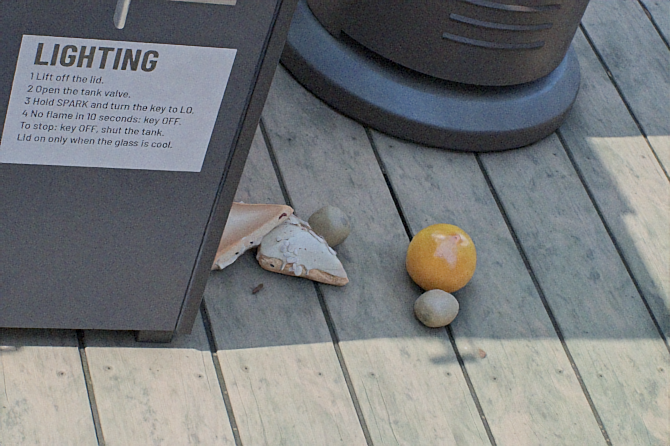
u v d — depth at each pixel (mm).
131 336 1815
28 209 1624
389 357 1906
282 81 2247
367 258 2024
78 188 1622
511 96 2254
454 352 1945
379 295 1980
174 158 1627
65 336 1788
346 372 1873
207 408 1768
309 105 2224
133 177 1631
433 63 2180
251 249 1977
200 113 1596
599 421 1927
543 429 1888
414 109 2196
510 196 2198
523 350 1979
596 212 2226
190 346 1830
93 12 1484
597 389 1963
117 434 1705
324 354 1879
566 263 2126
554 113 2293
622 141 2373
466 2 2116
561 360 1985
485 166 2233
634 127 2410
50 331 1787
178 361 1808
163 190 1653
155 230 1687
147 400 1752
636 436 1921
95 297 1731
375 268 2014
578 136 2350
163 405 1753
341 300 1955
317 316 1923
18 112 1538
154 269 1725
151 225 1681
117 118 1574
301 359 1863
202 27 1527
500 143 2244
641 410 1957
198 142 1620
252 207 1948
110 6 1484
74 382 1742
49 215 1637
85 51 1510
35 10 1466
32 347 1762
